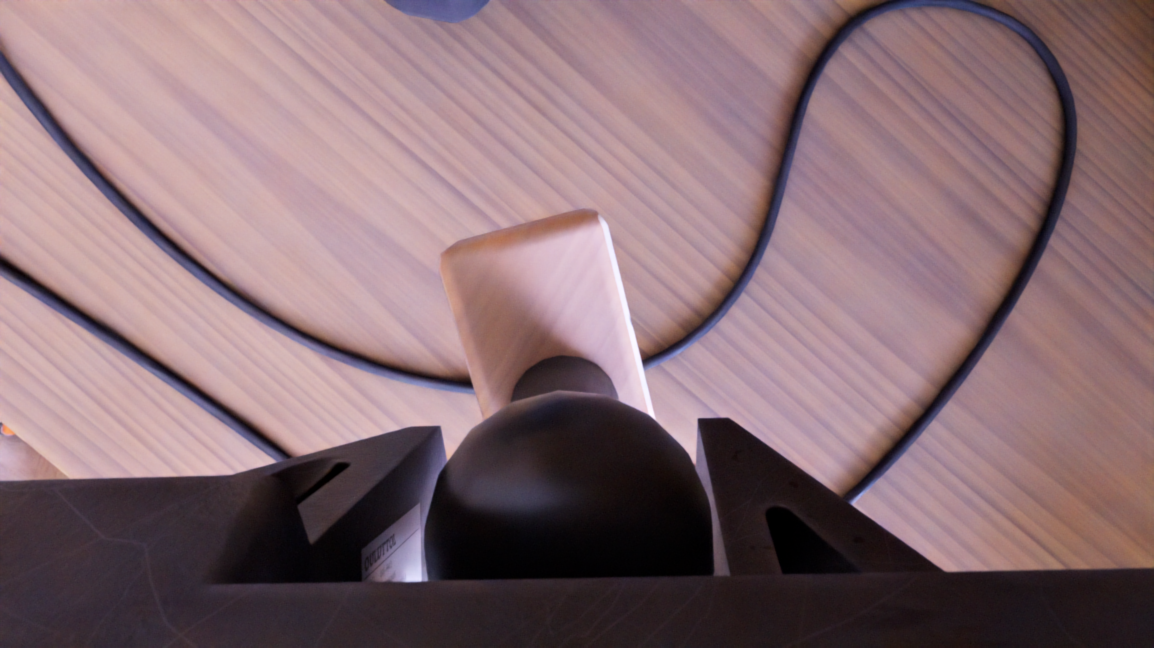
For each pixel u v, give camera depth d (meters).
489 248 0.115
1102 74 0.242
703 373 0.221
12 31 0.204
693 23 0.227
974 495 0.229
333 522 0.058
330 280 0.210
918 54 0.235
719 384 0.221
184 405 0.203
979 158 0.235
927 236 0.232
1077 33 0.242
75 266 0.202
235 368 0.205
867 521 0.076
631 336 0.119
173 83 0.208
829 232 0.228
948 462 0.228
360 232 0.211
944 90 0.235
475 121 0.217
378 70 0.215
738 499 0.080
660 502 0.068
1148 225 0.241
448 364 0.212
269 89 0.211
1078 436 0.234
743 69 0.228
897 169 0.232
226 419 0.201
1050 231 0.233
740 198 0.225
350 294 0.210
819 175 0.229
